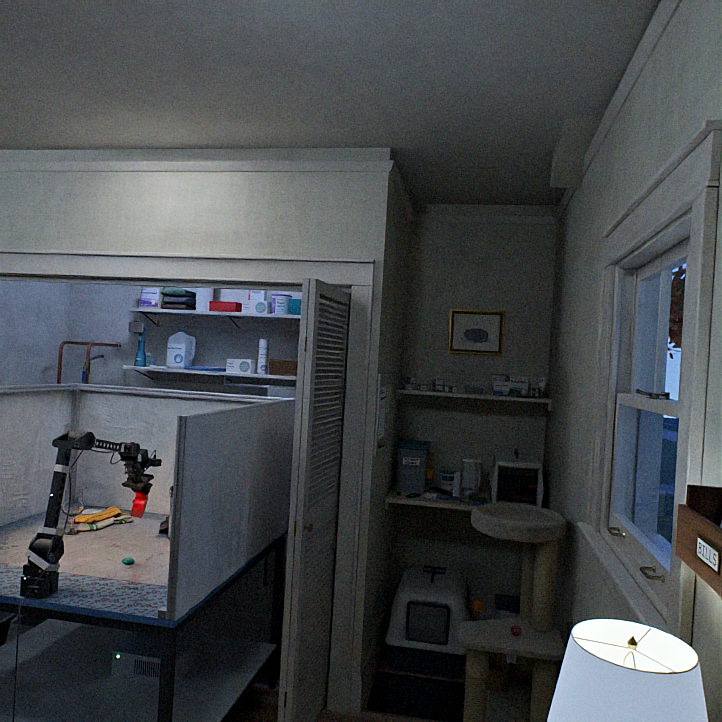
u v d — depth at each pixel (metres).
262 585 3.249
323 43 2.008
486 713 2.530
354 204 2.966
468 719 2.352
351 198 2.968
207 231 3.102
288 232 3.025
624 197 1.983
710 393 1.162
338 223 2.979
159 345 4.250
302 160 3.014
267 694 3.053
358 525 2.927
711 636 1.092
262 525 2.736
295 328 4.054
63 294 4.308
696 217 1.246
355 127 2.710
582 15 1.768
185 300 3.987
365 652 3.088
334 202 2.983
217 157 3.094
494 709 2.524
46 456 3.174
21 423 2.988
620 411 1.988
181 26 1.953
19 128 2.967
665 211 1.459
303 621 2.600
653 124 1.682
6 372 3.827
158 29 1.980
